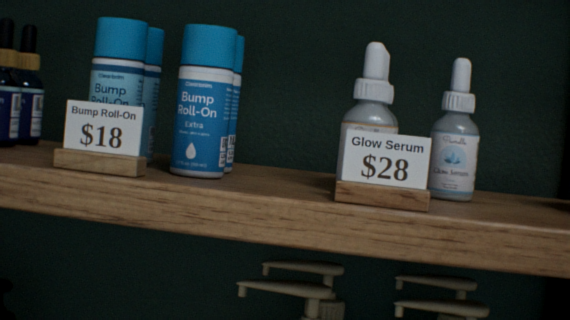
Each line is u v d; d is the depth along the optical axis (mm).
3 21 594
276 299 728
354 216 458
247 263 730
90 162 486
